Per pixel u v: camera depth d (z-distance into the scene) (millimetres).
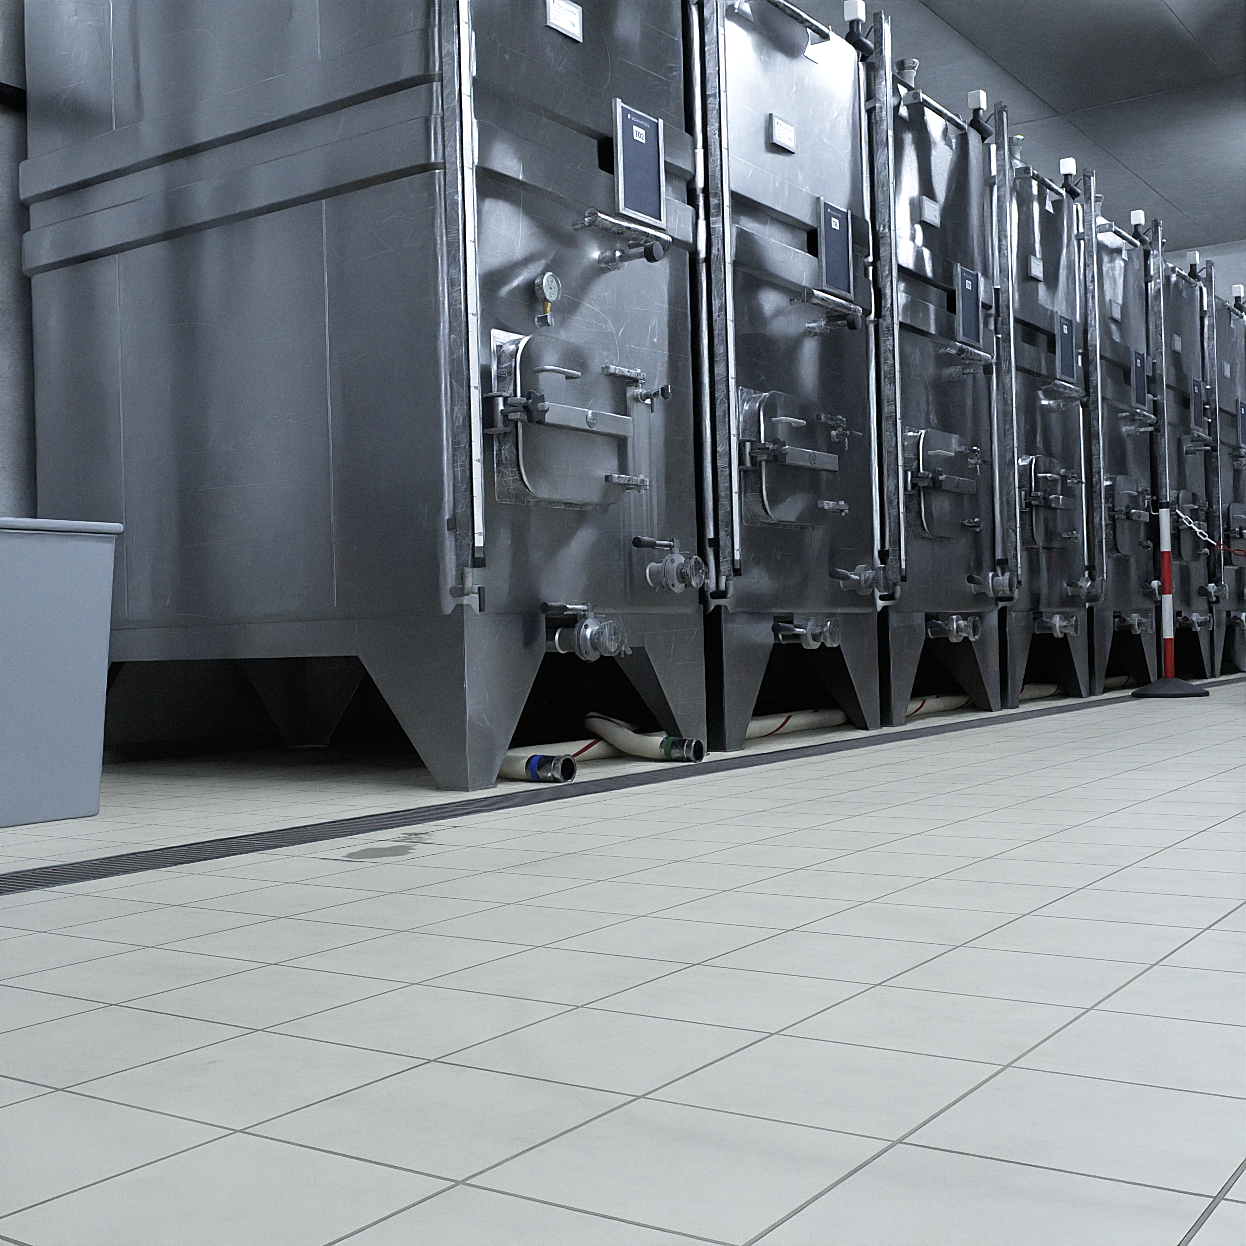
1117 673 9360
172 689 4387
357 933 1593
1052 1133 900
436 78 3103
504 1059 1095
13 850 2360
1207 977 1284
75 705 2783
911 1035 1128
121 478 3681
